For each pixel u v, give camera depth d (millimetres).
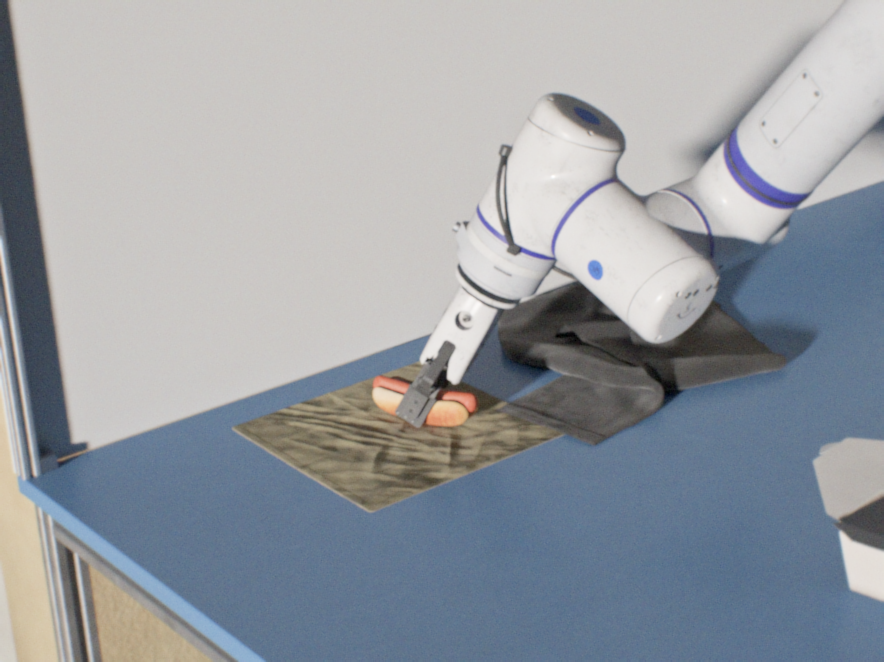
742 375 2026
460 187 2164
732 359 2026
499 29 2134
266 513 1795
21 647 2386
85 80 1828
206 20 1893
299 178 2019
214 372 2020
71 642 1946
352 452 1908
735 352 2067
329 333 2104
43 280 1860
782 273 2325
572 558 1683
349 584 1660
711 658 1518
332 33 1993
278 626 1599
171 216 1932
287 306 2057
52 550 1906
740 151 1777
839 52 1656
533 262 1837
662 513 1754
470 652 1545
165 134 1900
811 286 2278
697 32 2334
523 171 1800
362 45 2022
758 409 1957
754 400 1978
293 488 1841
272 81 1963
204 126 1926
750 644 1534
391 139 2082
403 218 2124
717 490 1791
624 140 1809
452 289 2200
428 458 1886
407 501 1803
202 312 1989
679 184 1831
